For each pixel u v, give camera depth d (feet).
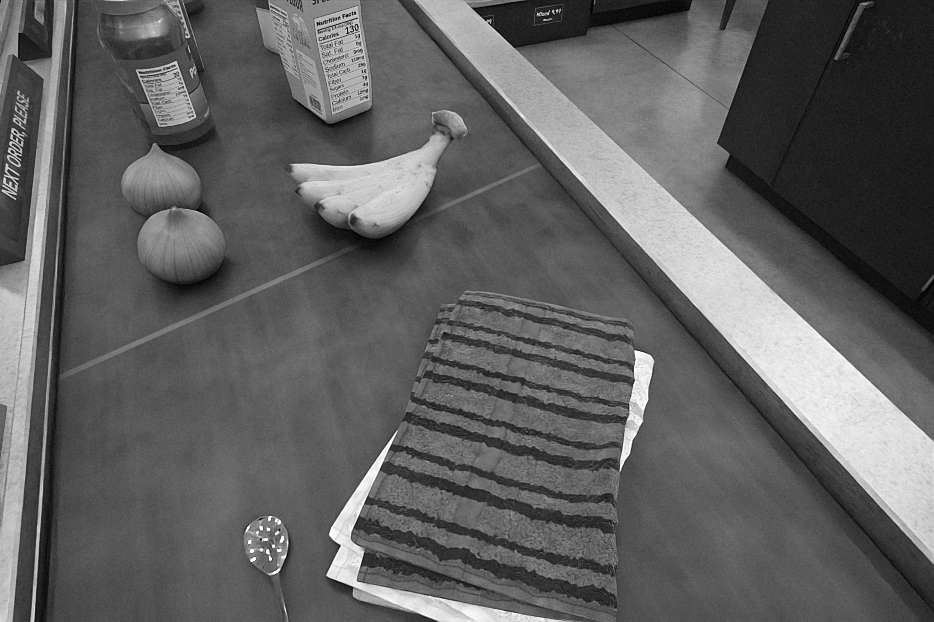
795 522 1.342
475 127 2.468
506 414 1.443
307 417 1.518
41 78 2.692
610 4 9.543
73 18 3.179
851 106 5.316
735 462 1.442
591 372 1.531
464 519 1.266
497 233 2.012
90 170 2.240
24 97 2.465
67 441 1.466
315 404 1.545
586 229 2.030
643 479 1.410
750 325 1.631
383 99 2.619
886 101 5.020
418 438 1.397
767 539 1.315
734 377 1.622
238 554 1.284
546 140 2.259
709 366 1.638
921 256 5.110
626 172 2.116
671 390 1.583
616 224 1.957
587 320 1.657
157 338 1.690
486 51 2.763
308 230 2.015
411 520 1.264
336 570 1.236
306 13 2.129
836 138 5.536
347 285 1.839
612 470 1.291
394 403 1.548
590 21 9.908
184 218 1.715
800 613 1.213
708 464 1.438
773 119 6.205
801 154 5.933
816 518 1.349
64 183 2.203
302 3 2.117
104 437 1.474
